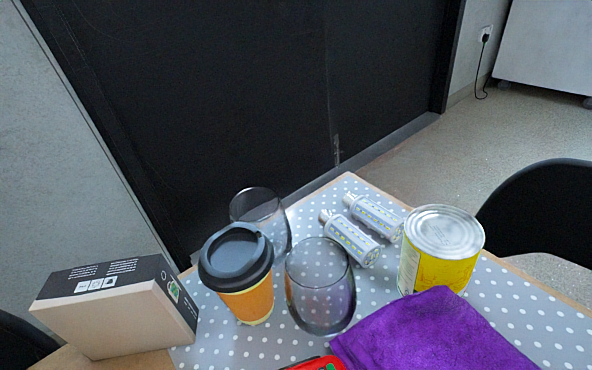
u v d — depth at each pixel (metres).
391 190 1.620
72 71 0.820
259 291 0.332
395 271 0.414
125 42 0.933
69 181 0.941
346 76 1.546
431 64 1.940
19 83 0.779
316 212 0.517
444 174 1.661
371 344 0.330
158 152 1.143
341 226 0.441
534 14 1.889
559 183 0.470
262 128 1.378
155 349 0.374
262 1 1.127
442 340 0.328
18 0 0.719
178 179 1.240
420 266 0.326
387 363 0.318
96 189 0.998
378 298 0.389
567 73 1.897
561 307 0.353
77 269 0.333
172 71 1.048
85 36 0.871
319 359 0.325
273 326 0.379
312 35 1.320
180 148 1.188
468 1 1.759
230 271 0.306
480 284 0.385
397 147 1.900
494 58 2.256
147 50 0.977
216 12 1.050
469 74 2.138
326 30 1.352
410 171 1.715
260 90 1.287
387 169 1.754
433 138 1.924
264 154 1.451
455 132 1.943
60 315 0.311
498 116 2.017
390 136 1.992
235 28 1.112
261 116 1.347
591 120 1.855
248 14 1.118
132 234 1.144
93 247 1.076
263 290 0.337
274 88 1.324
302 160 1.622
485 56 2.162
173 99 1.091
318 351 0.350
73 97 0.854
